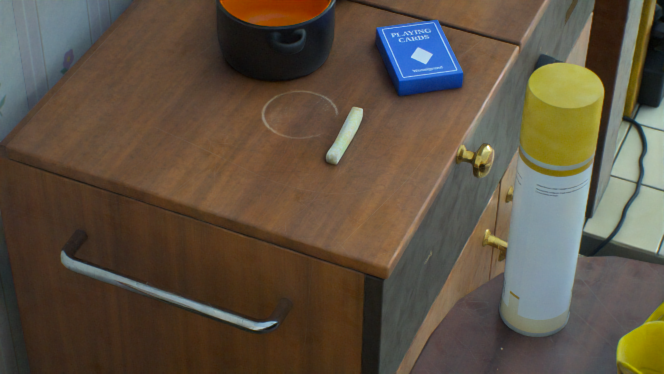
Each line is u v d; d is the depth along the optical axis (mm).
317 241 1341
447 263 1553
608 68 2150
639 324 1242
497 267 1822
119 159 1420
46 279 1539
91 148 1431
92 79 1510
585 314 1250
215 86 1504
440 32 1543
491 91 1503
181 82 1508
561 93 1084
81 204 1439
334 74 1520
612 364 1209
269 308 1419
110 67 1525
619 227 2317
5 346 1700
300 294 1387
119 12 1727
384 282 1334
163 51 1545
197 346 1503
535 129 1097
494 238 1692
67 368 1626
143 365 1563
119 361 1577
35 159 1426
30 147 1431
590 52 2146
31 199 1467
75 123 1458
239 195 1384
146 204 1400
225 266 1407
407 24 1552
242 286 1415
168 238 1416
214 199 1380
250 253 1381
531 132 1102
